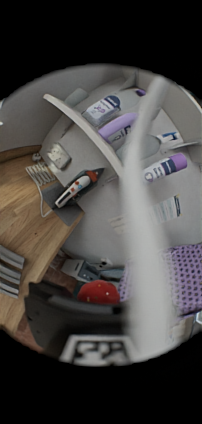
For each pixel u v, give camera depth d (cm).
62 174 44.7
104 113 14.7
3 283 8.0
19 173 26.2
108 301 8.3
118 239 65.0
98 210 53.6
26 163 29.8
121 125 15.2
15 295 8.9
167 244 54.1
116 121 14.6
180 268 27.6
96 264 114.2
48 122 20.7
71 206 49.2
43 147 35.1
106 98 9.7
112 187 42.2
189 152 17.4
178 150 20.5
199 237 39.5
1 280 8.4
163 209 40.0
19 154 24.5
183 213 36.5
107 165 36.1
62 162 35.9
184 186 28.6
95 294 8.9
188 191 28.9
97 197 48.2
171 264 34.1
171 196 34.5
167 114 10.8
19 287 13.2
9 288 8.7
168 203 37.0
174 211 38.1
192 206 31.7
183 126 9.5
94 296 8.6
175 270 29.0
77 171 41.6
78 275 73.4
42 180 37.5
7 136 9.4
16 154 22.5
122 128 16.2
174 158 15.6
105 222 58.0
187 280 19.7
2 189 18.5
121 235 61.4
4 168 18.6
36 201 32.4
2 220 17.4
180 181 28.3
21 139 18.0
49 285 5.1
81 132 27.9
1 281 7.9
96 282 10.8
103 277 158.1
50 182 41.7
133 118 12.7
